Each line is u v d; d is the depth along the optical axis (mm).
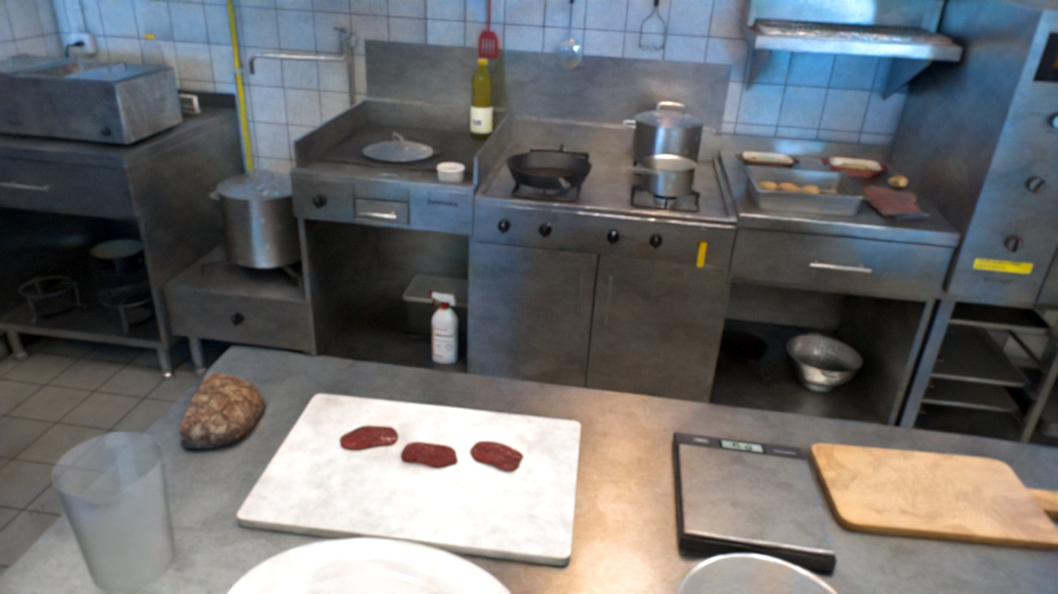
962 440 1245
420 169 2481
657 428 1237
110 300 2927
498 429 1191
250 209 2669
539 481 1084
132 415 2678
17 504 2264
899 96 2685
